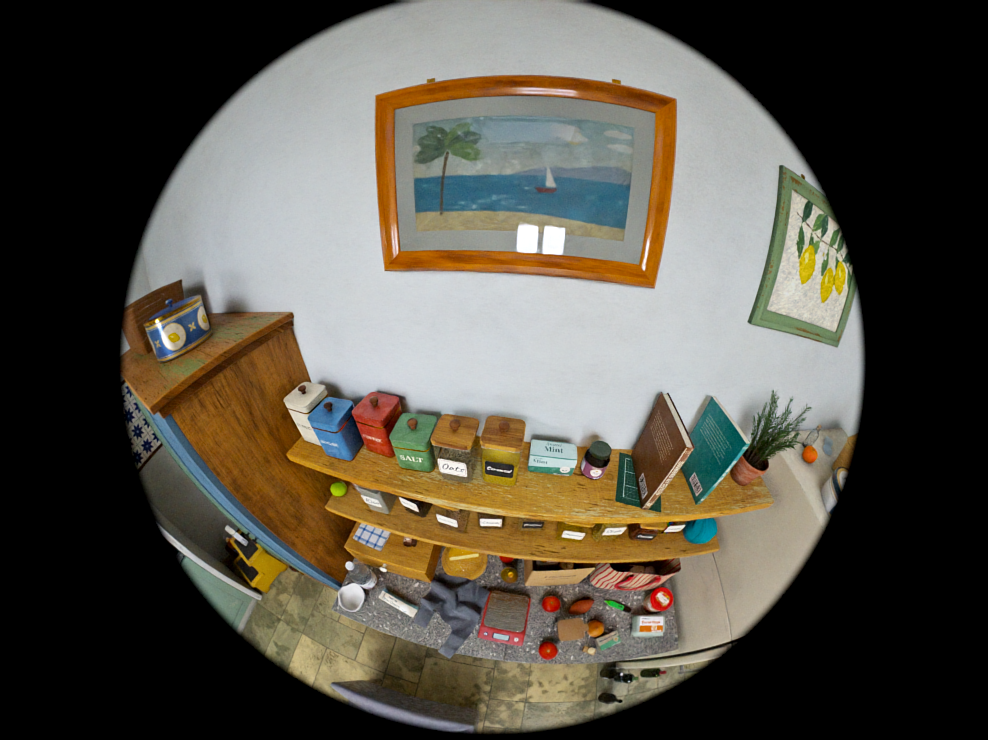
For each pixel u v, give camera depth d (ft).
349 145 1.367
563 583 3.021
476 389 2.289
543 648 2.154
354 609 2.402
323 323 2.190
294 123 1.250
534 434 2.467
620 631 2.299
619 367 1.959
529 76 0.994
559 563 3.363
